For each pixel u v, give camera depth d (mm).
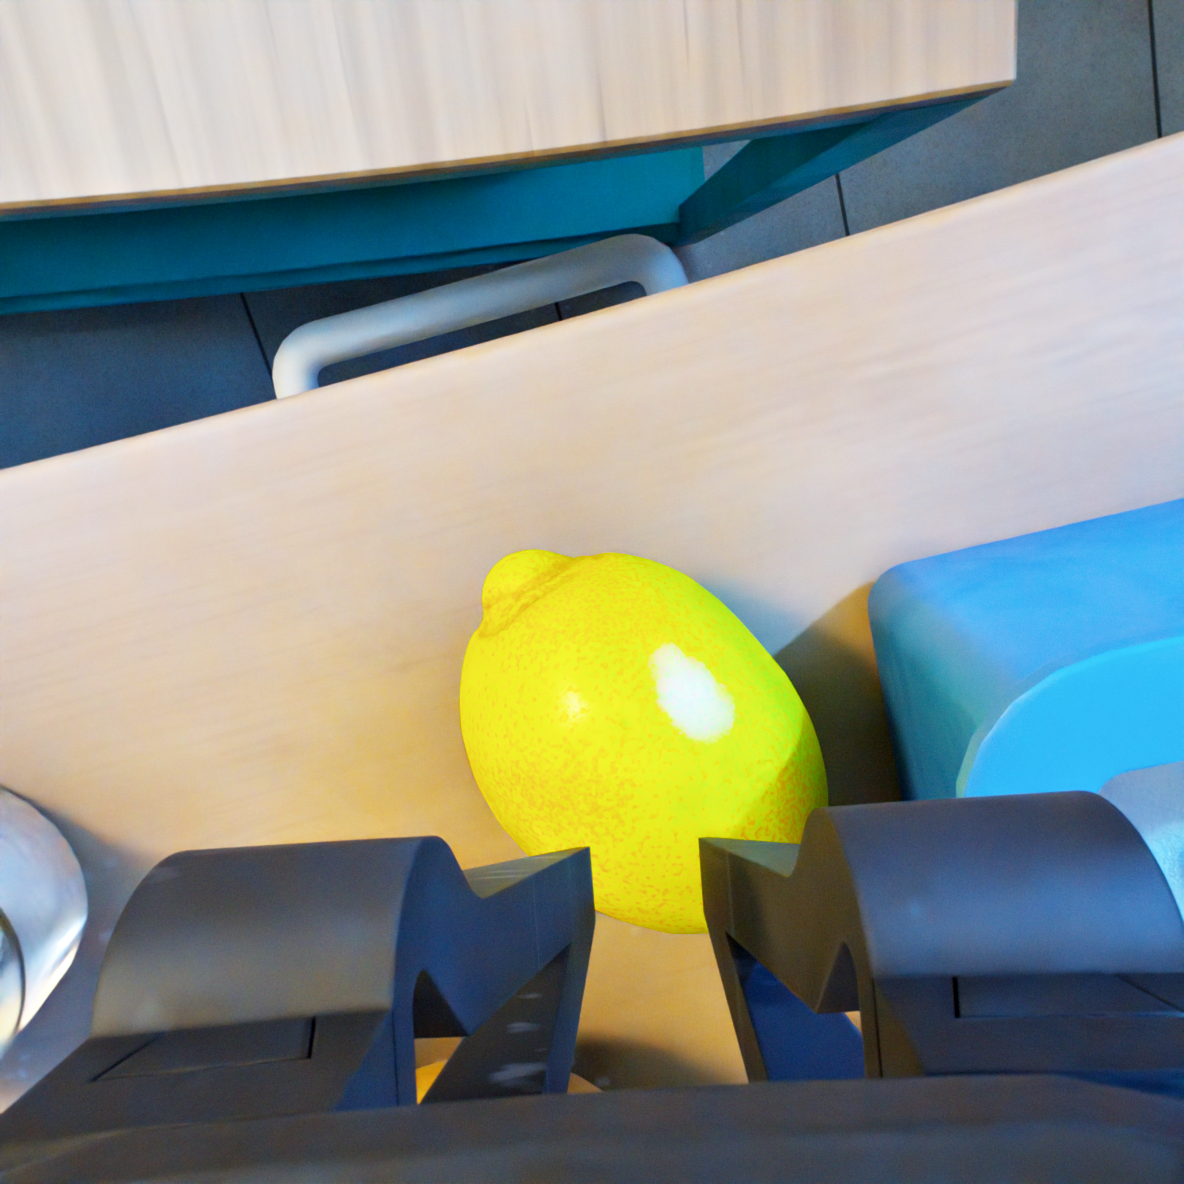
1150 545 235
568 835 216
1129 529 252
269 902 73
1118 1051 58
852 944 72
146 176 312
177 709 279
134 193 314
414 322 432
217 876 75
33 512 265
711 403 264
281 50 305
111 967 71
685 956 304
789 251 1093
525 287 430
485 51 307
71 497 265
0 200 313
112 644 274
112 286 939
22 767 282
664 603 220
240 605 273
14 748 280
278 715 281
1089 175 255
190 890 74
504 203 931
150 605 272
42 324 1087
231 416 263
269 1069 63
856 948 71
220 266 936
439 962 79
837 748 289
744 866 110
